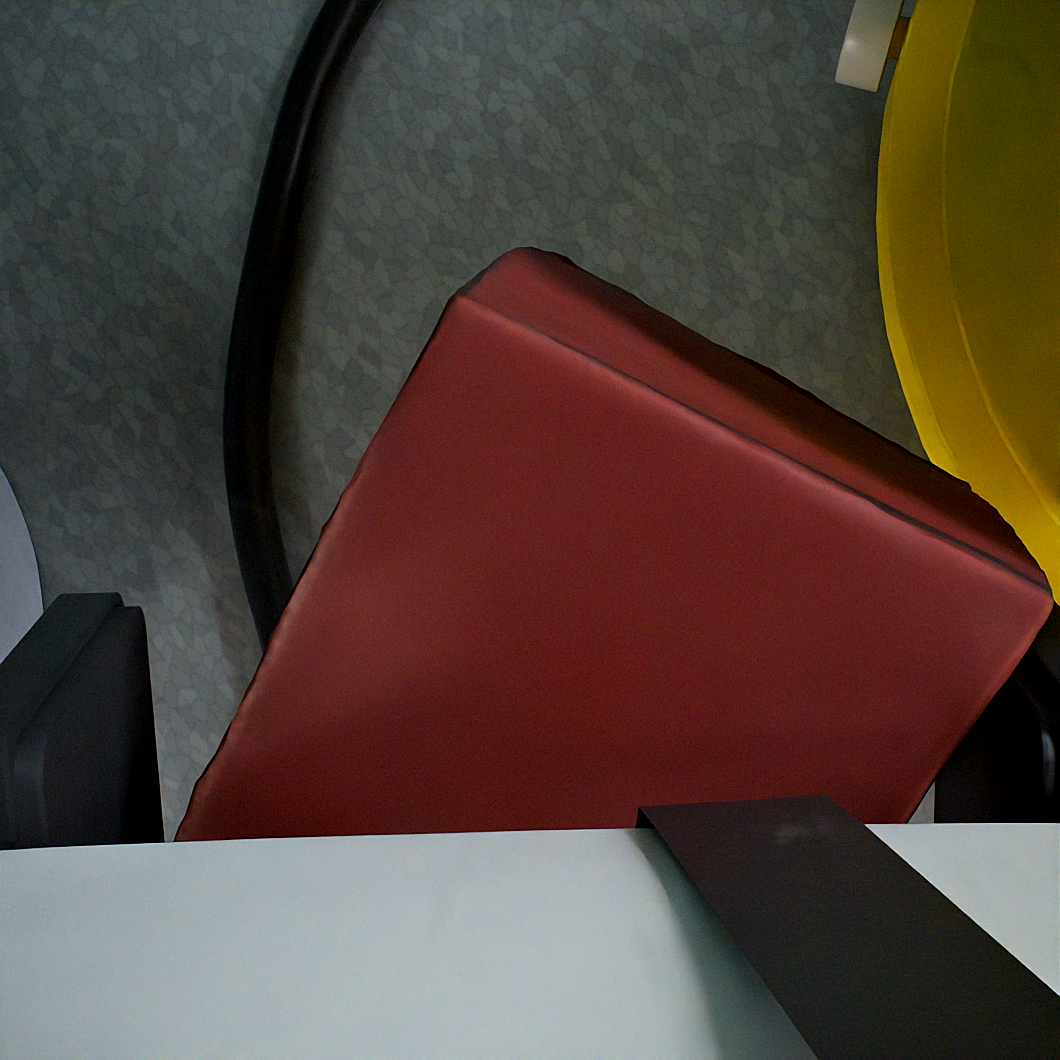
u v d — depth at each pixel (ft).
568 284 0.578
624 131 1.052
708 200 1.045
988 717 0.513
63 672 0.508
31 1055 0.265
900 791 0.483
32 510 1.083
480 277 0.509
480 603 0.488
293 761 0.504
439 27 1.068
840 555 0.470
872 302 1.031
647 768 0.491
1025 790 0.474
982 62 0.803
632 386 0.469
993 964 0.264
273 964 0.290
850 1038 0.239
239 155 1.079
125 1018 0.274
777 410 0.546
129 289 1.083
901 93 0.907
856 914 0.289
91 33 1.093
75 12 1.095
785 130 1.041
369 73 1.072
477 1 1.066
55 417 1.084
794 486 0.468
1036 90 0.681
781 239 1.039
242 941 0.301
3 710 0.472
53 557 1.080
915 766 0.481
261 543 1.040
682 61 1.050
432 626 0.491
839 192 1.036
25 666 0.505
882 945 0.274
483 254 1.059
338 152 1.072
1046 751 0.456
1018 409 0.843
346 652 0.495
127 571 1.075
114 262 1.085
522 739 0.495
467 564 0.486
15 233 1.093
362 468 0.482
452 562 0.486
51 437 1.084
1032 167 0.700
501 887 0.321
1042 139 0.679
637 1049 0.257
